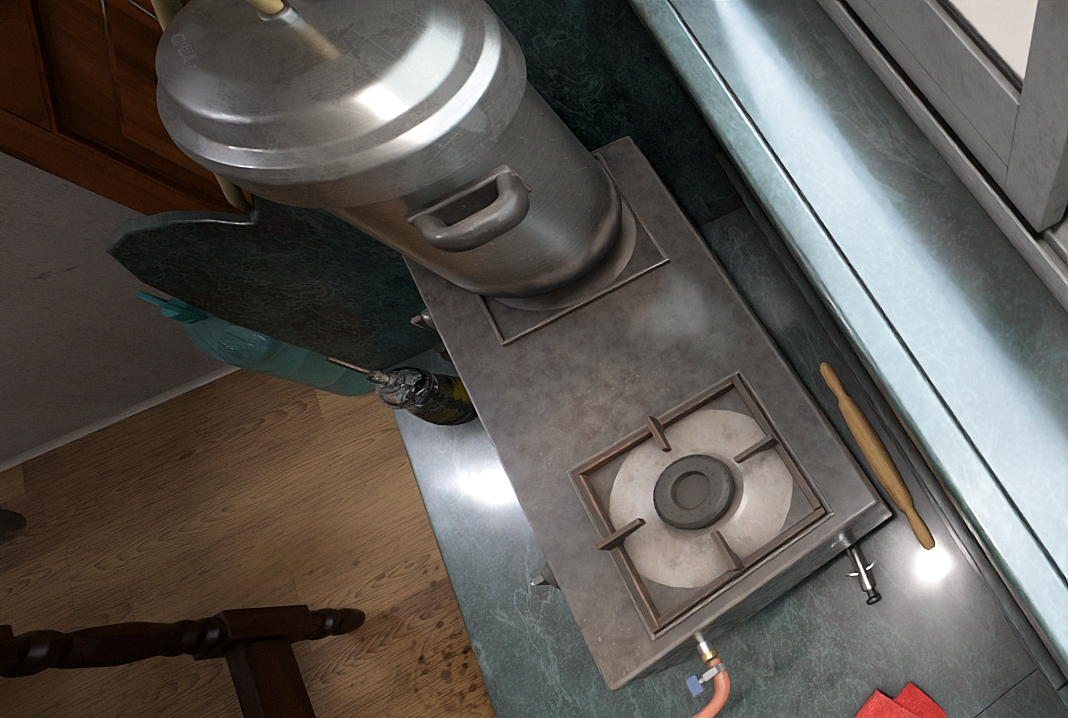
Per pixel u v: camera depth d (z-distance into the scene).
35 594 1.297
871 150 0.330
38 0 0.513
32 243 1.089
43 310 1.183
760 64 0.351
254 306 0.554
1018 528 0.255
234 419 1.466
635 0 0.366
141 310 1.283
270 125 0.292
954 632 0.628
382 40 0.308
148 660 1.262
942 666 0.615
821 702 0.596
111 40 0.549
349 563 1.357
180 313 1.144
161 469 1.411
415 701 1.261
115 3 0.533
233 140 0.296
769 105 0.339
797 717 0.590
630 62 0.565
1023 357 0.287
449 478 0.658
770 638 0.615
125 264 0.470
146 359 1.373
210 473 1.414
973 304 0.296
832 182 0.320
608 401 0.474
